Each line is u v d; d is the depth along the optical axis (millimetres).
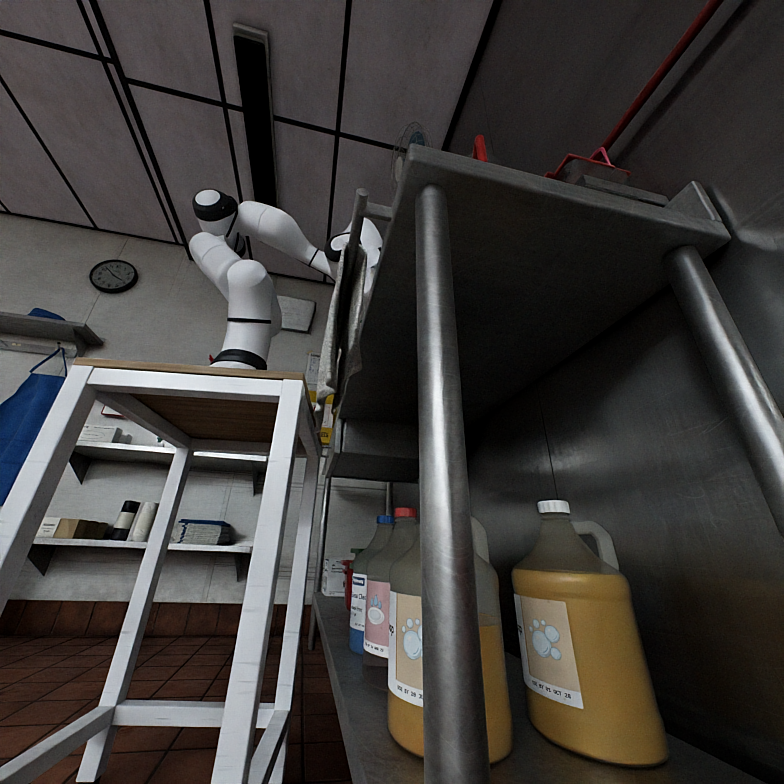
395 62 1595
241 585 1913
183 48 1580
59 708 959
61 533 1595
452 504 244
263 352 839
